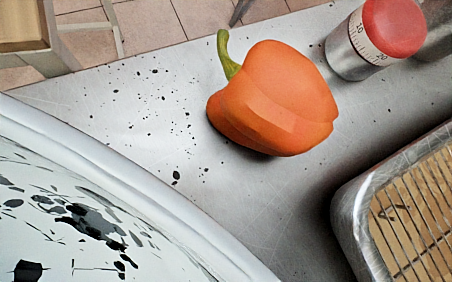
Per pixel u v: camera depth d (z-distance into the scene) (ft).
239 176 0.643
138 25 3.739
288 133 0.462
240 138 0.556
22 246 0.424
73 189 0.299
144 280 0.426
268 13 4.367
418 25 0.620
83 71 0.598
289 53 0.465
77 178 0.239
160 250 0.346
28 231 0.409
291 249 0.640
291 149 0.484
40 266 0.442
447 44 0.787
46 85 0.572
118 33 3.192
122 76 0.618
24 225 0.401
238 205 0.628
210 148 0.638
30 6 0.568
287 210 0.658
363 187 0.480
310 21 0.798
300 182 0.682
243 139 0.554
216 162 0.635
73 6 3.555
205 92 0.664
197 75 0.668
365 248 0.457
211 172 0.627
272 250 0.628
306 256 0.647
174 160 0.611
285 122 0.460
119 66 0.621
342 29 0.704
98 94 0.596
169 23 3.869
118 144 0.586
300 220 0.661
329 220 0.682
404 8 0.619
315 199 0.684
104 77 0.607
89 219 0.375
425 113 0.844
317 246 0.659
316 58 0.776
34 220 0.395
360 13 0.639
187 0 4.023
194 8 4.026
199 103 0.654
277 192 0.660
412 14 0.622
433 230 0.737
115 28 3.194
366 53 0.654
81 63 3.434
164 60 0.653
